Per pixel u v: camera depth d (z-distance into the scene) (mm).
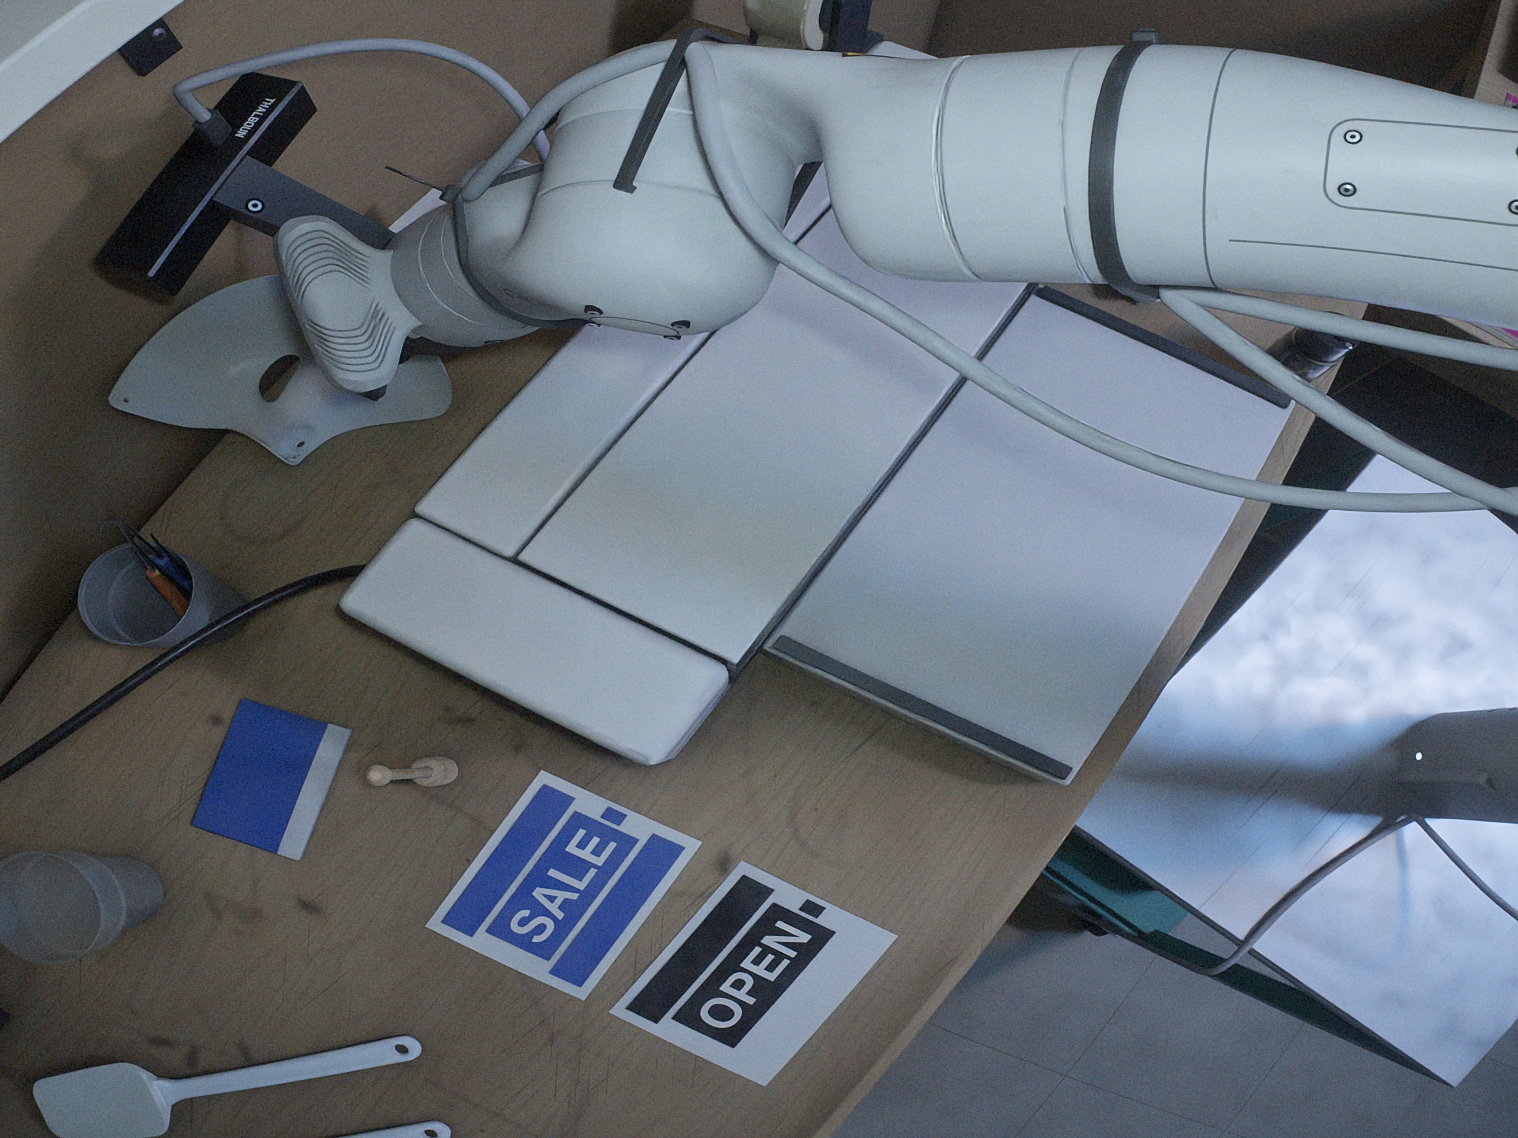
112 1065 452
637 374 461
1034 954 1315
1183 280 204
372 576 428
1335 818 618
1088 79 181
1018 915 1334
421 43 332
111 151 384
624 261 239
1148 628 522
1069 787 533
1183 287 229
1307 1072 1247
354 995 489
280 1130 460
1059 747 502
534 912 507
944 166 198
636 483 445
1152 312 629
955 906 512
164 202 346
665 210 237
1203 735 636
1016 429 557
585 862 516
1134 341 577
